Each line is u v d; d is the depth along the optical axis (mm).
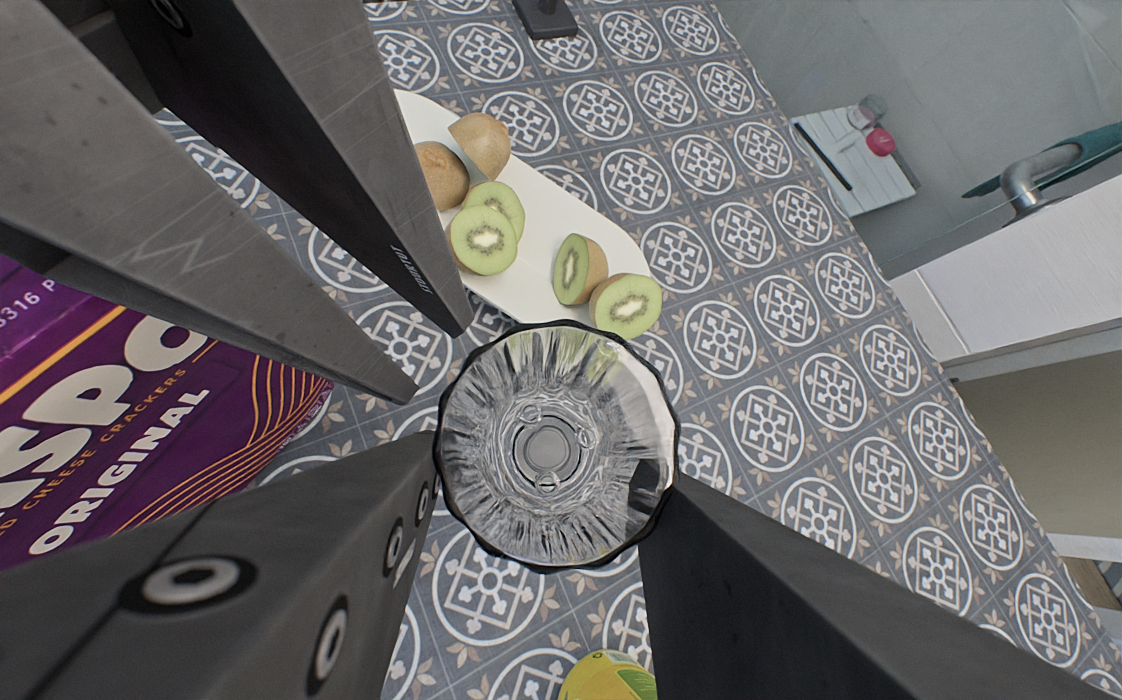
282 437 283
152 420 178
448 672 292
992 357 1277
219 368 193
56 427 133
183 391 183
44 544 170
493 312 376
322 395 307
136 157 55
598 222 383
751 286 456
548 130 451
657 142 484
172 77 87
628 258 383
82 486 168
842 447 424
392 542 59
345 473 61
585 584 329
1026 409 942
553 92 468
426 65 437
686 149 492
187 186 60
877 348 474
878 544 402
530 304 352
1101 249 430
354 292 352
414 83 427
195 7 64
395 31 440
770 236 484
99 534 191
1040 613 424
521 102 453
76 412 136
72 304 120
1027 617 419
